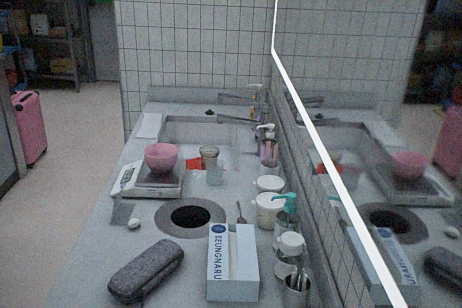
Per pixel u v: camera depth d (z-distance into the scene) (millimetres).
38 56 4936
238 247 956
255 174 1404
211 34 1890
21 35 4619
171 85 1998
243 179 1369
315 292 924
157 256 930
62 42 4564
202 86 2003
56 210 2691
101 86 5105
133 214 1160
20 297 2024
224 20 1862
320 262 919
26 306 1976
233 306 876
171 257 938
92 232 1079
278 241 911
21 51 4757
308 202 1115
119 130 3909
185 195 1263
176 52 1925
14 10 4525
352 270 748
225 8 1838
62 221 2587
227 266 896
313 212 1055
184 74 1974
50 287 2089
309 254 1027
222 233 1000
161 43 1904
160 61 1943
